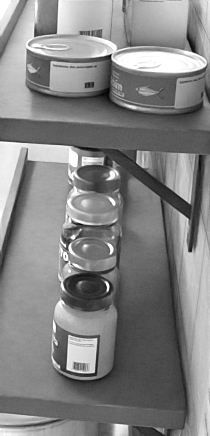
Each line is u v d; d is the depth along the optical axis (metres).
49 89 0.754
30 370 0.818
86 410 0.774
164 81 0.703
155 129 0.683
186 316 0.840
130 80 0.716
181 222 0.945
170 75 0.701
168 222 1.100
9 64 0.849
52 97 0.751
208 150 0.682
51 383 0.799
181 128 0.681
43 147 1.350
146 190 1.230
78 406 0.773
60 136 0.695
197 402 0.716
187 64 0.740
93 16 0.846
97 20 0.850
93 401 0.774
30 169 1.296
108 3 0.856
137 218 1.142
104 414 0.773
